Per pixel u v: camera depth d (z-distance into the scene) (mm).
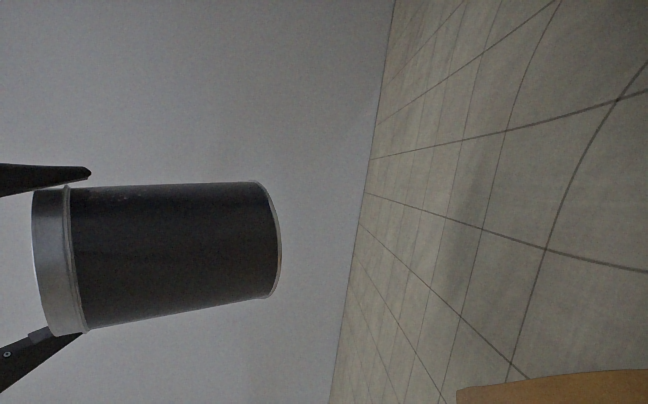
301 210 573
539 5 170
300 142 550
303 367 635
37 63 577
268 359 640
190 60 545
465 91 221
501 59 185
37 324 689
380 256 392
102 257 133
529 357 134
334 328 611
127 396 698
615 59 128
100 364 690
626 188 111
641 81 119
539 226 138
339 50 515
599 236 115
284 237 587
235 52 534
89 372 698
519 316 143
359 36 507
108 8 544
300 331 620
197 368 664
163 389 684
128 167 595
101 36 554
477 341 172
